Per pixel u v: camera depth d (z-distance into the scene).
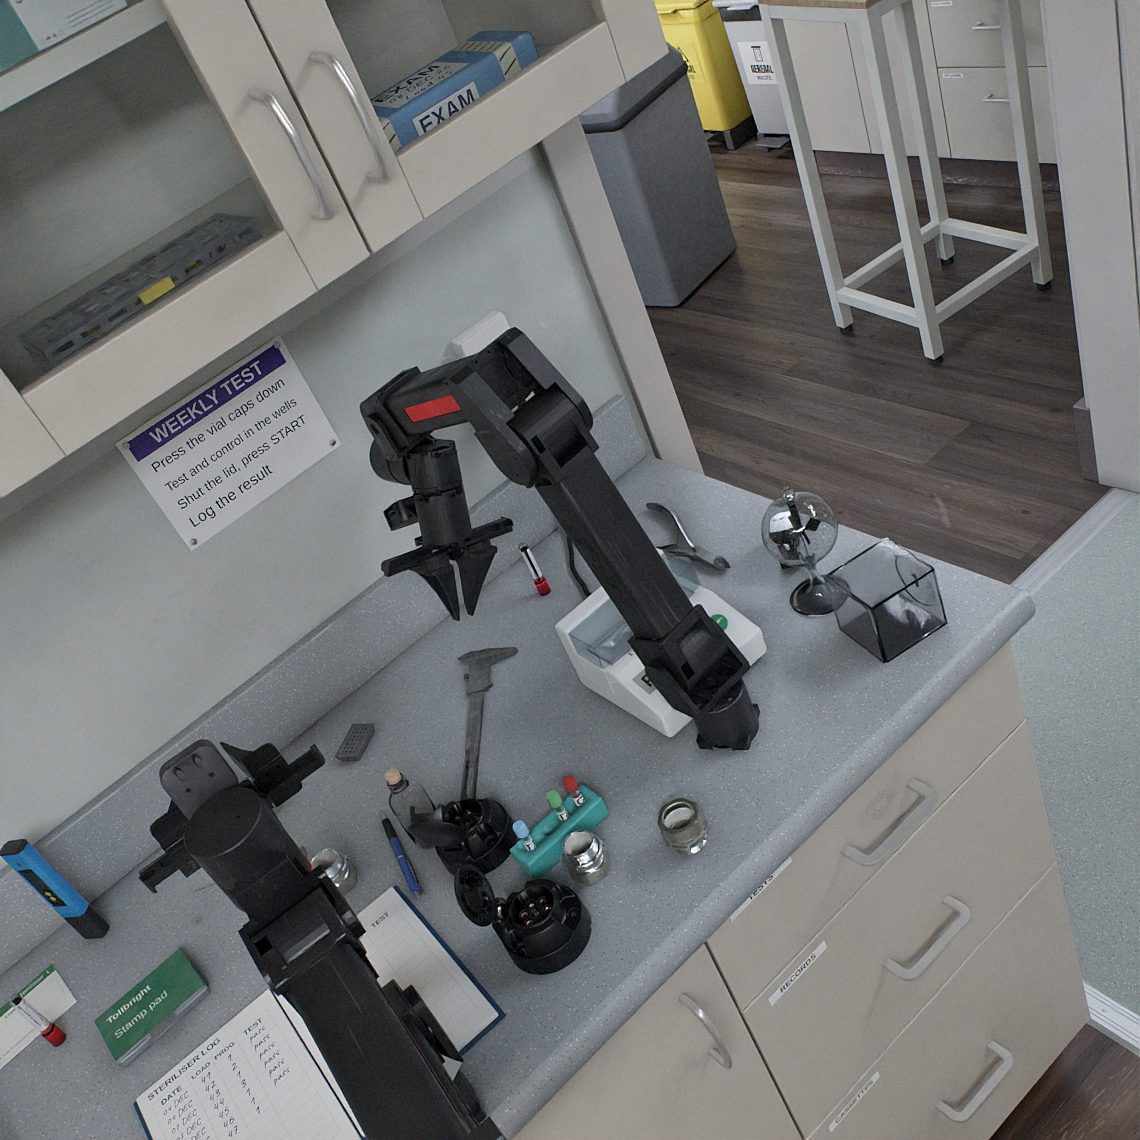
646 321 1.644
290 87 0.956
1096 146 2.193
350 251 1.022
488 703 1.440
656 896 1.149
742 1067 1.272
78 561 1.313
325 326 1.393
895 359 3.327
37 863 1.304
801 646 1.326
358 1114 0.783
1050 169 3.650
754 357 3.597
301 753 1.495
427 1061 0.835
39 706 1.339
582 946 1.131
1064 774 2.176
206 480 1.364
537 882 1.154
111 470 1.303
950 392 3.128
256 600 1.450
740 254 4.120
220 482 1.374
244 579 1.433
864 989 1.366
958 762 1.333
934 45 3.623
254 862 0.910
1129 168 2.178
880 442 3.077
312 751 1.064
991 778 1.384
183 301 0.955
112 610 1.352
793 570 1.424
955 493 2.833
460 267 1.470
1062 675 2.338
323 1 0.948
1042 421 2.915
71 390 0.927
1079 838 2.075
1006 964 1.544
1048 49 2.154
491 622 1.555
